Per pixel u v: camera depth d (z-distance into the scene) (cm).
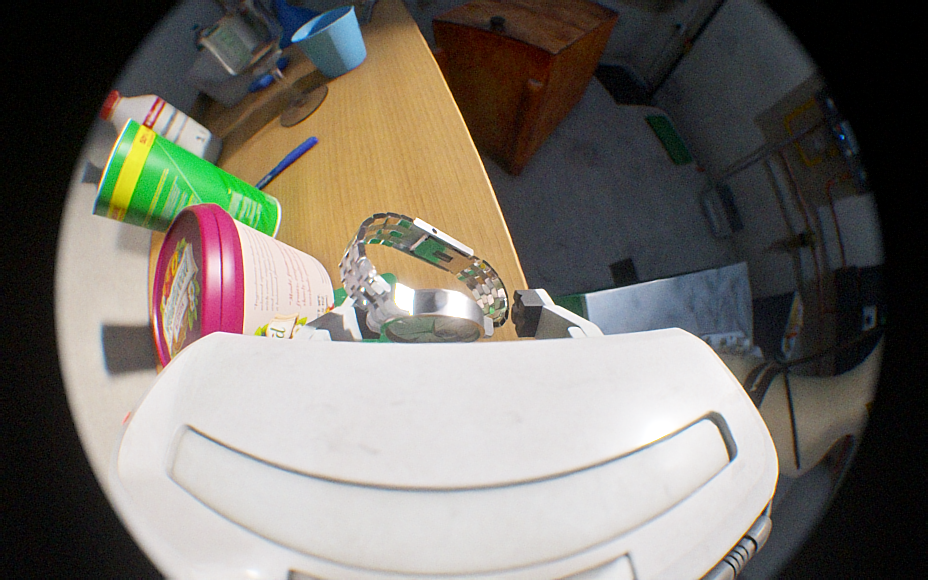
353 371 5.0
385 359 5.5
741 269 25.0
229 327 6.8
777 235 59.1
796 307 42.6
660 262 99.4
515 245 102.6
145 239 13.5
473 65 54.9
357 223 17.7
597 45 52.9
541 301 10.0
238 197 12.4
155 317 6.1
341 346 5.8
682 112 94.1
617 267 101.0
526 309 9.8
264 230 16.4
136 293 11.7
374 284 7.0
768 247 68.4
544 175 103.7
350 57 16.9
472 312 8.0
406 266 17.3
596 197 102.3
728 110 57.8
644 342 6.3
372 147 18.1
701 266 98.0
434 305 7.3
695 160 101.0
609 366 5.5
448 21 39.8
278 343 5.5
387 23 19.6
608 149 103.3
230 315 6.8
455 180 17.6
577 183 103.0
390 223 8.7
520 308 10.2
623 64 106.8
